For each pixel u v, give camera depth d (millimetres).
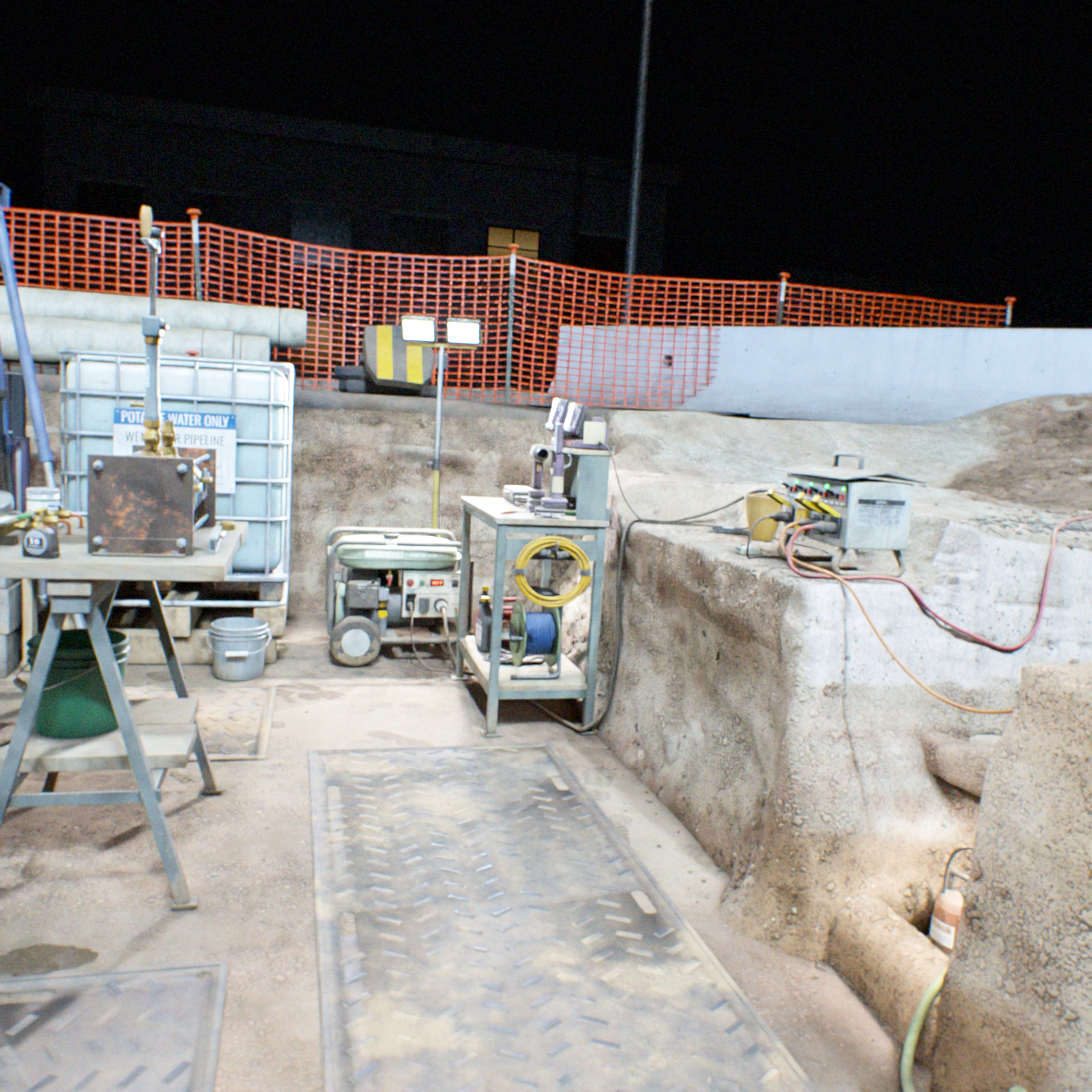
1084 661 2556
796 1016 2020
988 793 1686
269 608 4492
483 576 6158
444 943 2216
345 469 6183
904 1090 1783
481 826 2868
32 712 2158
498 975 2101
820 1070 1849
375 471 6244
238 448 4373
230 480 4357
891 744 2415
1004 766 1660
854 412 7627
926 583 2538
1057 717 1571
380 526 6128
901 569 2576
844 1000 2092
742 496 3746
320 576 5964
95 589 2159
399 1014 1937
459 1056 1824
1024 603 2504
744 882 2456
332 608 4569
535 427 6483
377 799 3022
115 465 2199
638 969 2155
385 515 6159
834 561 2524
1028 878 1593
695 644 3137
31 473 5746
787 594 2479
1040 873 1572
